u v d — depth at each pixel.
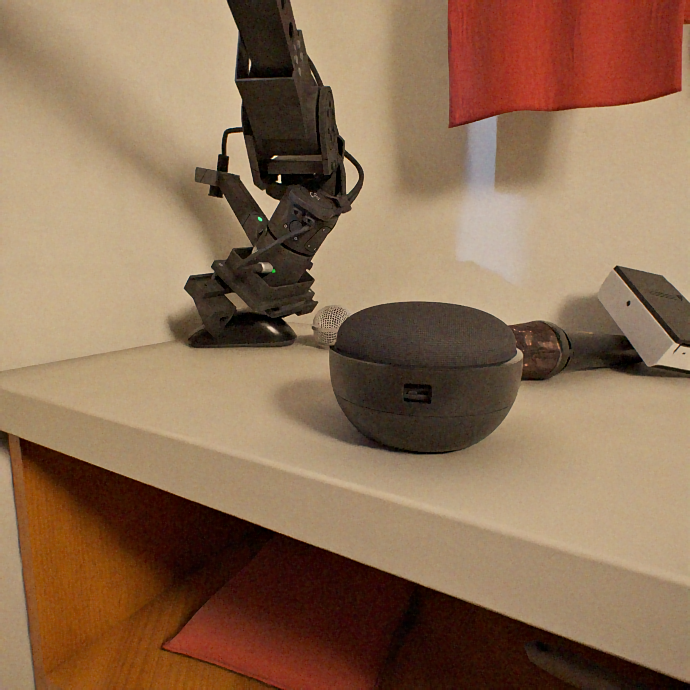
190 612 0.529
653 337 0.418
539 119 0.537
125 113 0.497
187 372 0.421
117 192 0.499
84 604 0.476
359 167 0.516
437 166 0.600
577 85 0.444
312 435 0.279
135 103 0.506
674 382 0.412
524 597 0.187
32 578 0.433
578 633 0.179
